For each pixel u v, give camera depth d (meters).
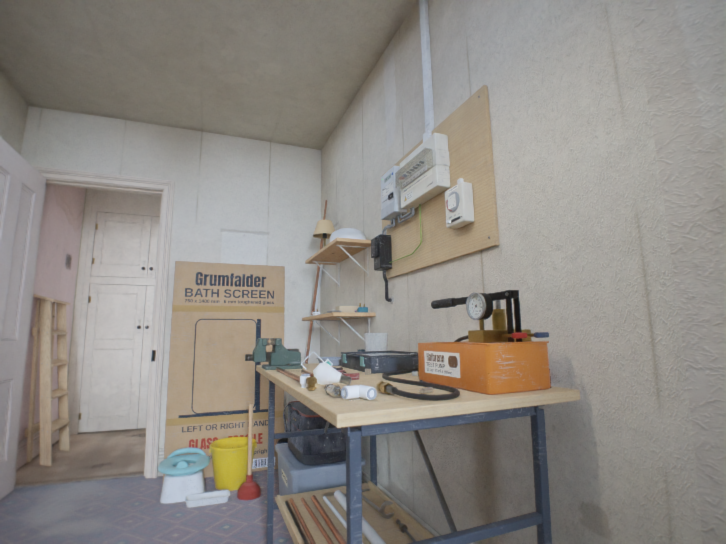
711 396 0.711
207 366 2.748
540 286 1.098
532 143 1.148
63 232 3.478
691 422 0.728
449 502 1.442
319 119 2.946
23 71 2.295
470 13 1.461
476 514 1.296
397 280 1.936
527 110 1.172
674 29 0.808
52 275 3.275
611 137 0.913
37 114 2.669
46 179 2.648
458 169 1.468
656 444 0.785
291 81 2.488
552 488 1.019
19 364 2.366
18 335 2.345
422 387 1.028
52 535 1.797
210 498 2.170
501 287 1.246
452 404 0.791
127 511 2.078
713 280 0.727
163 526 1.918
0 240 2.113
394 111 2.061
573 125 1.015
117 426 3.850
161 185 2.898
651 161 0.824
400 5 1.905
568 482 0.975
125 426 3.876
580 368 0.964
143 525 1.924
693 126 0.771
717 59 0.751
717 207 0.733
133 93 2.564
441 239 1.555
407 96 1.927
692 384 0.733
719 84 0.746
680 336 0.756
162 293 2.789
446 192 1.454
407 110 1.920
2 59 2.181
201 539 1.798
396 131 2.026
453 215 1.405
